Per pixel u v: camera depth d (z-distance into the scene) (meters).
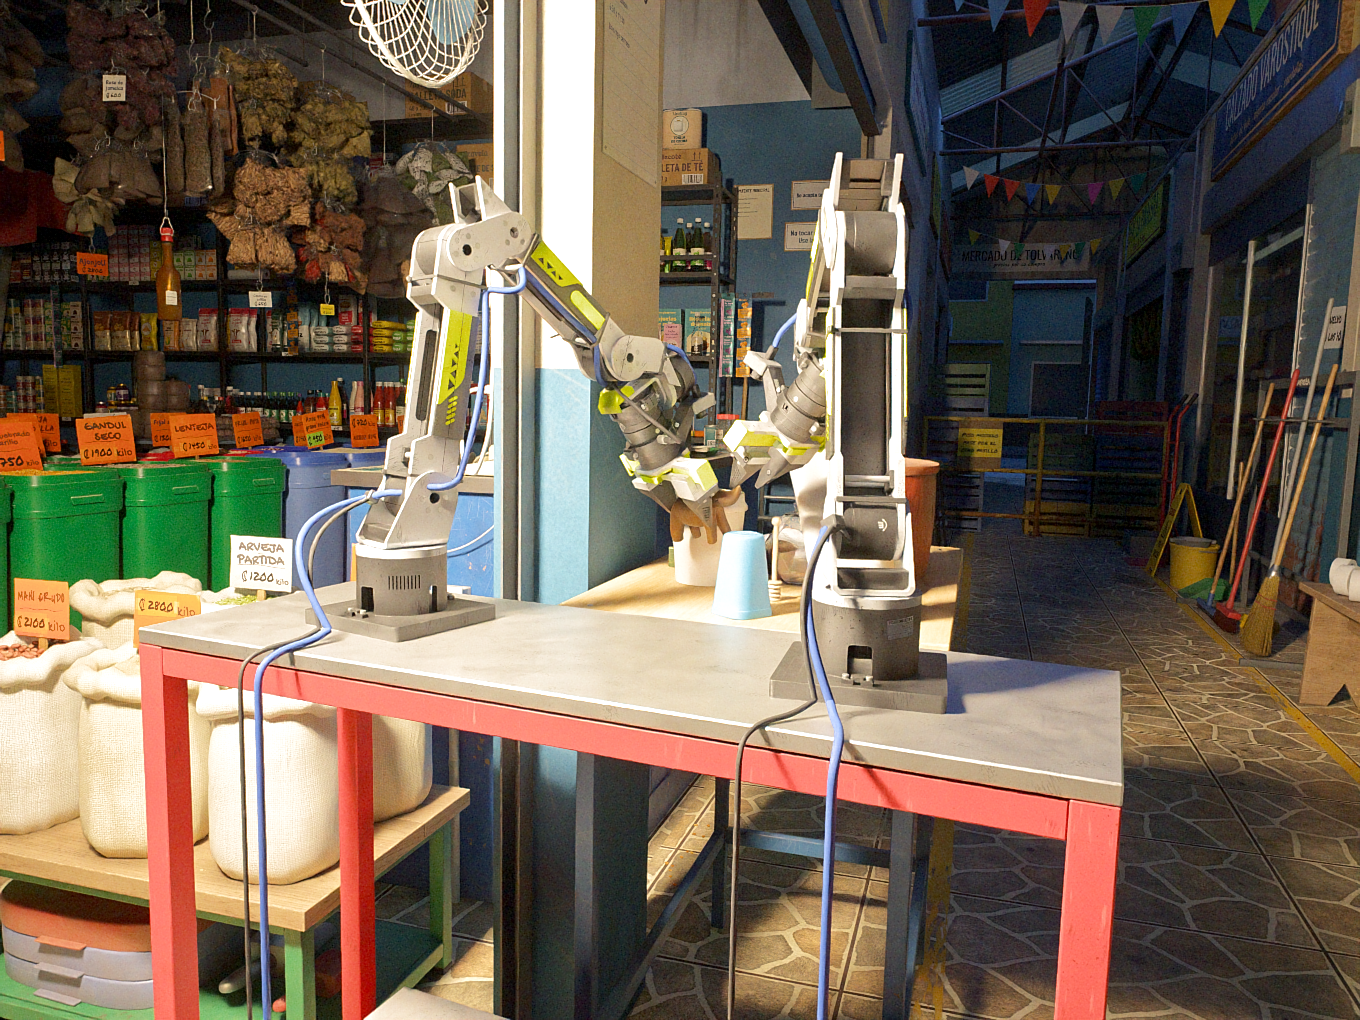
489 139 5.883
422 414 1.083
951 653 0.973
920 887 1.753
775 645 0.988
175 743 1.015
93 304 6.864
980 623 4.920
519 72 1.364
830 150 5.320
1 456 3.019
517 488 1.431
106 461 3.382
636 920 1.725
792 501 5.581
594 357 1.175
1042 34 9.219
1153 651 4.422
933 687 0.799
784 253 5.449
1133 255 10.925
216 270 6.074
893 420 0.870
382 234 4.820
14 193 5.484
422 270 1.058
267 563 1.795
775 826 2.489
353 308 5.915
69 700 1.612
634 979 1.464
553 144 1.364
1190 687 3.851
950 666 0.923
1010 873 2.266
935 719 0.764
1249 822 2.582
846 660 0.817
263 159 6.347
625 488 1.548
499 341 1.419
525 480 1.396
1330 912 2.121
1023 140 12.826
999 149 10.128
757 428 1.174
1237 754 3.099
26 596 1.669
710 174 5.240
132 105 3.199
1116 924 2.050
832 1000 1.765
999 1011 1.744
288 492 3.979
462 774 2.065
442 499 1.040
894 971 1.160
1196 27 9.924
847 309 0.915
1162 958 1.926
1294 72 5.311
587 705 0.796
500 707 0.833
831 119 5.302
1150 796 2.742
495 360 1.424
